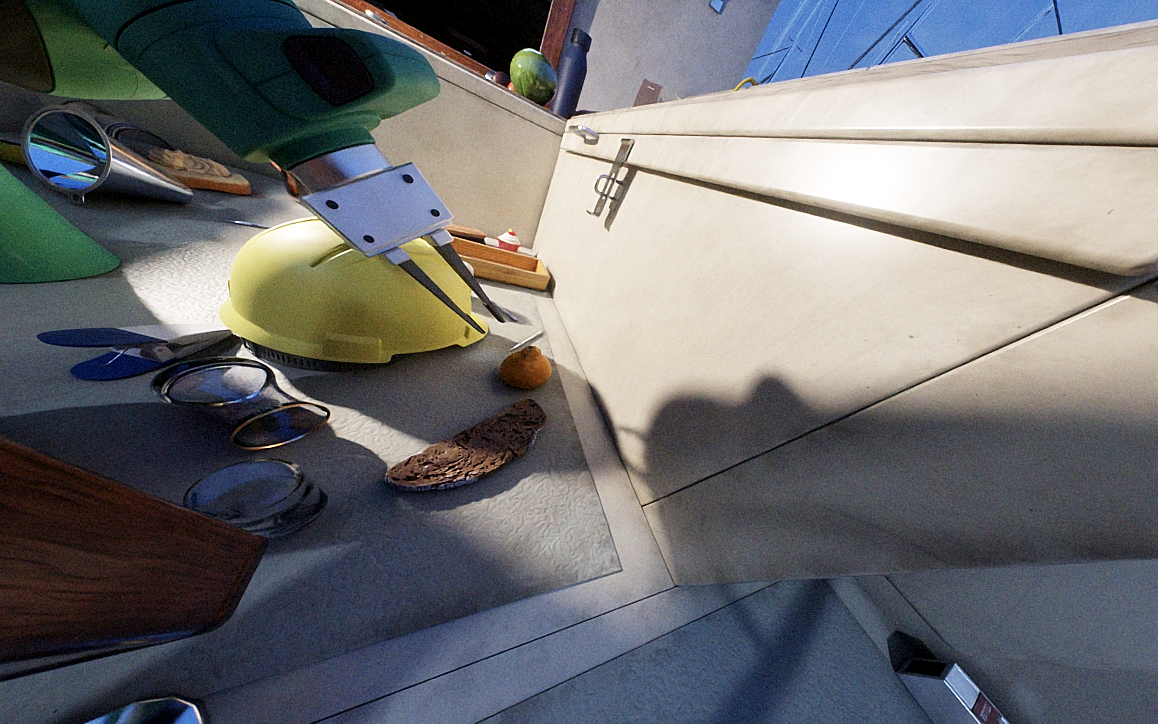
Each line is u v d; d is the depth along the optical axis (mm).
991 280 120
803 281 186
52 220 278
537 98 722
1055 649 152
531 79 682
